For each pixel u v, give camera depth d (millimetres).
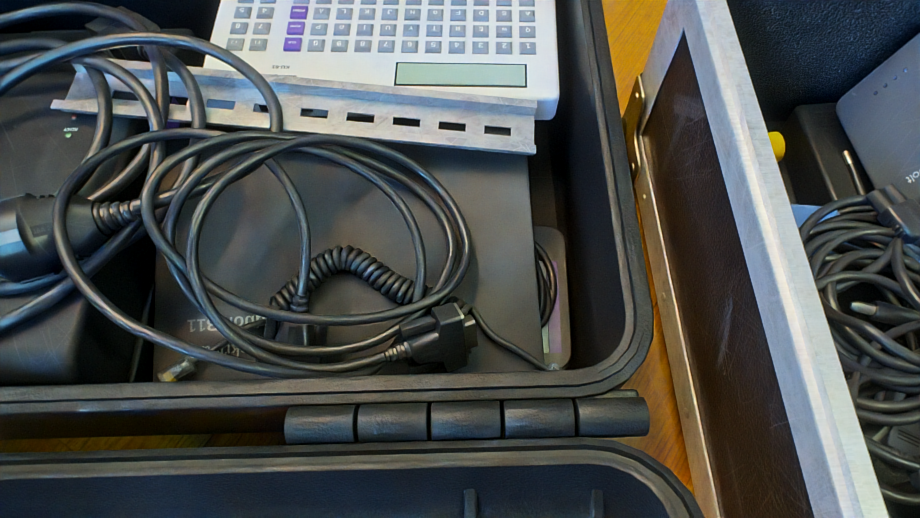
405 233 319
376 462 224
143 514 239
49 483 227
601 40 316
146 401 244
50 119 313
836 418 201
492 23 358
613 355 245
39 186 296
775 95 386
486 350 308
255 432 338
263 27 356
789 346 219
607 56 311
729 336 276
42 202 253
